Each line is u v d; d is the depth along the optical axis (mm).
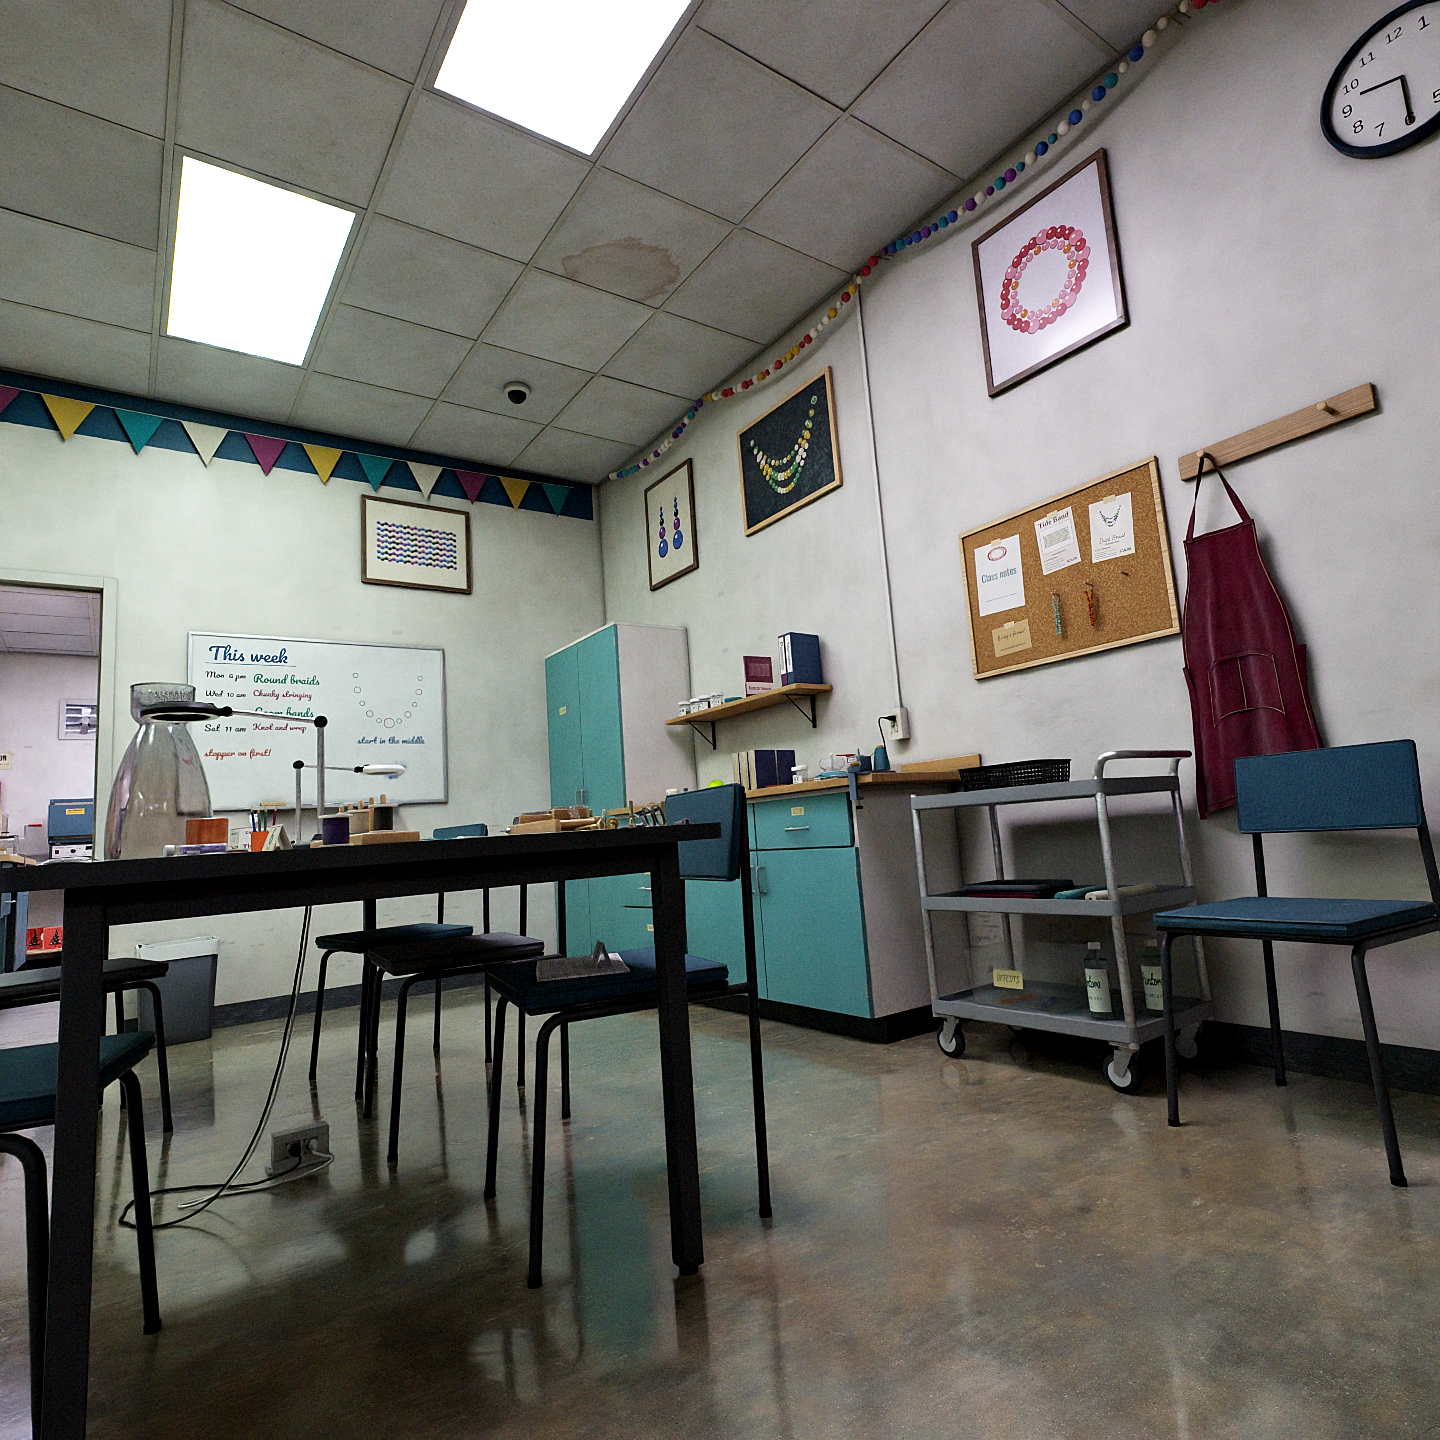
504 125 2807
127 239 3198
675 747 4577
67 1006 1026
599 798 4567
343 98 2675
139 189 2972
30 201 2993
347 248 3322
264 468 4495
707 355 4234
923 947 2986
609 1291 1400
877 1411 1070
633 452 5229
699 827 1497
